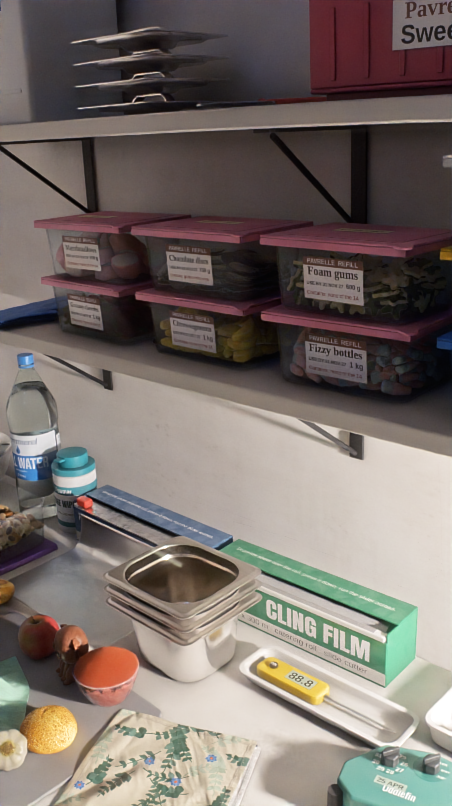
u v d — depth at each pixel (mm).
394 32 749
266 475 1343
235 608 1116
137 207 1383
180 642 1049
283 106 841
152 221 1177
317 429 1100
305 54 1074
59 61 1196
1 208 1668
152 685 1117
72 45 1208
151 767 963
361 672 1111
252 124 875
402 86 761
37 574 1416
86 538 1492
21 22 1139
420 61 742
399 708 1021
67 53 1204
